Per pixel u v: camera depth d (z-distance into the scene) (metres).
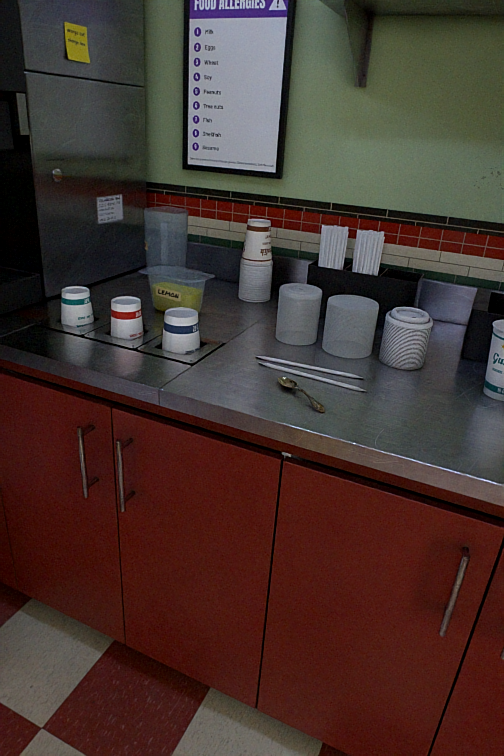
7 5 1.074
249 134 1.451
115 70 1.397
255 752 1.233
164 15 1.446
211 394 0.949
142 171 1.600
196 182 1.588
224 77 1.423
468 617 0.867
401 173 1.341
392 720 1.029
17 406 1.165
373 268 1.297
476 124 1.234
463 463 0.794
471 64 1.195
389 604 0.927
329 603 0.986
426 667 0.944
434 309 1.402
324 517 0.918
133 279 1.591
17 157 1.237
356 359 1.133
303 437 0.863
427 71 1.236
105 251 1.531
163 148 1.593
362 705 1.048
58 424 1.128
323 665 1.054
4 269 1.370
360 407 0.937
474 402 0.981
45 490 1.234
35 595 1.429
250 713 1.316
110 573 1.244
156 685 1.368
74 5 1.226
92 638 1.481
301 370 1.065
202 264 1.649
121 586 1.248
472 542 0.815
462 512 0.813
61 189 1.325
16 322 1.214
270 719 1.306
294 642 1.065
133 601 1.246
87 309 1.212
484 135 1.235
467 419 0.920
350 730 1.091
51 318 1.241
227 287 1.571
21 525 1.332
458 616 0.875
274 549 0.995
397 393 0.996
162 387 0.962
